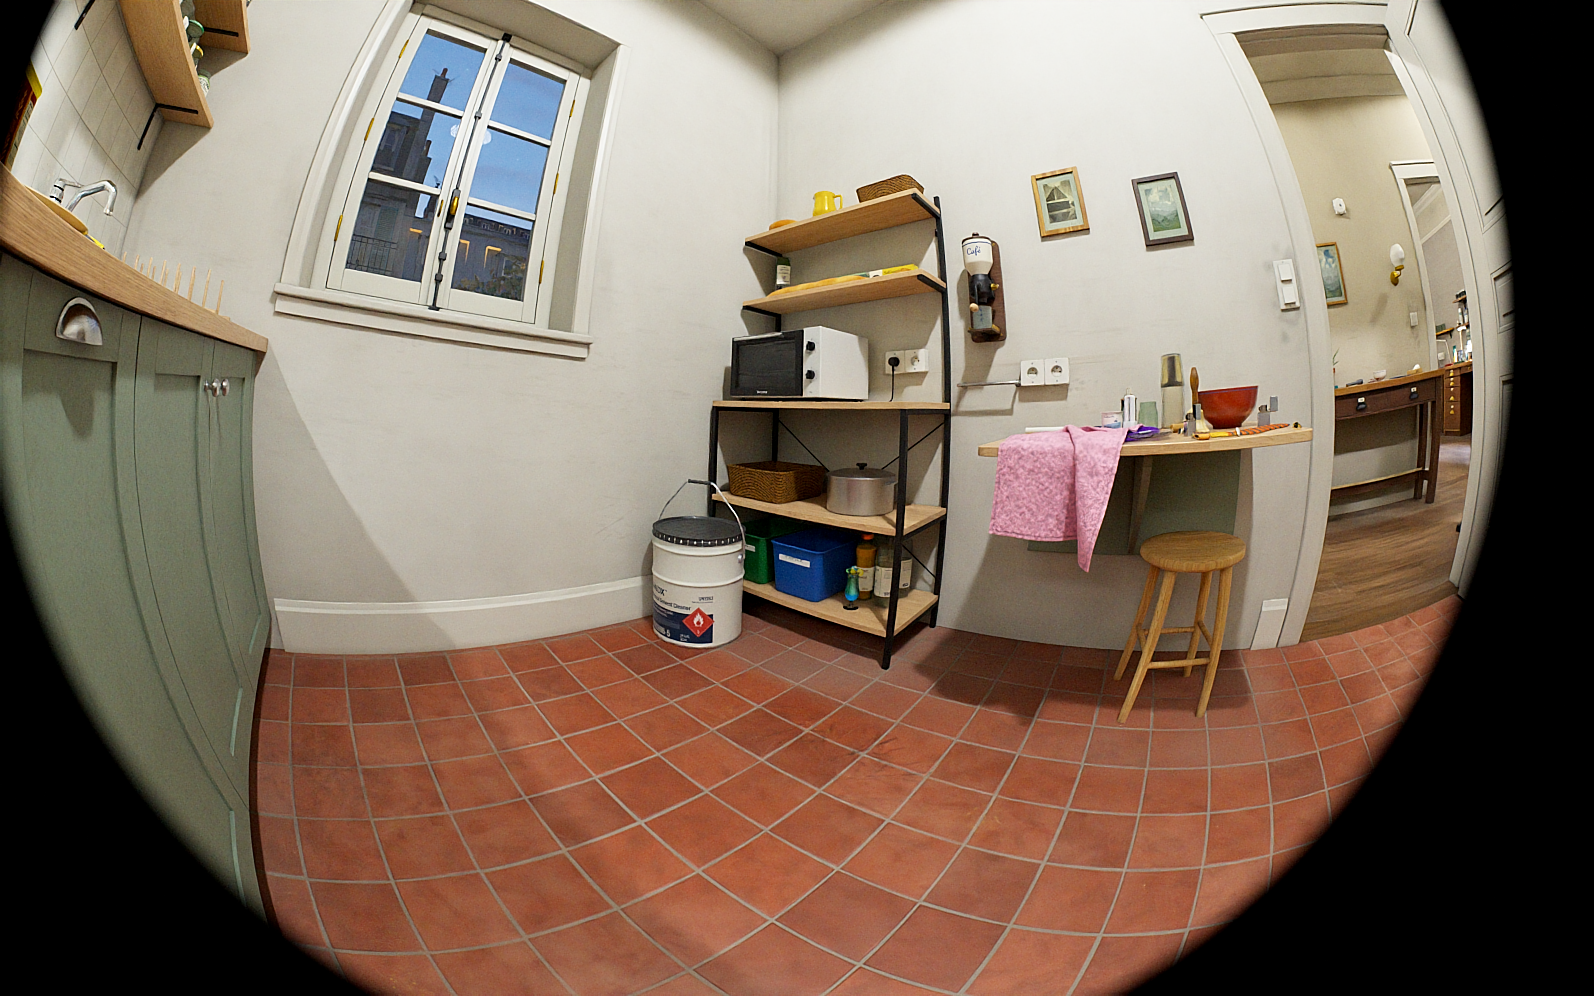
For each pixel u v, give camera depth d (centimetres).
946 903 27.3
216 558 39.1
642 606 153.6
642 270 173.0
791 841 48.9
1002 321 146.6
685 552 137.2
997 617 128.4
